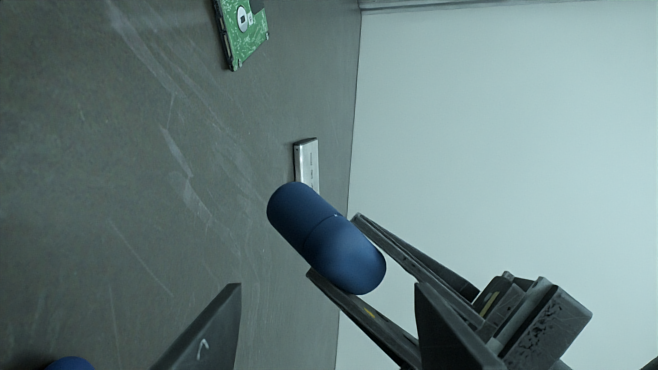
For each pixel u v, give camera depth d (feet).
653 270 2.526
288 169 1.921
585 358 2.506
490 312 0.681
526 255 2.701
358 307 0.680
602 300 2.552
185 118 1.172
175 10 1.117
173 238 1.134
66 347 0.819
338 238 0.611
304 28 2.079
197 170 1.234
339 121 2.761
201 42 1.237
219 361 0.421
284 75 1.849
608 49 2.864
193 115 1.208
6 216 0.701
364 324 0.677
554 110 2.857
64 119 0.804
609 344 2.494
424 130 3.026
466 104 3.000
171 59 1.107
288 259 1.948
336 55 2.653
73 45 0.819
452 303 0.670
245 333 1.550
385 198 2.982
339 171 2.791
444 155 2.956
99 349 0.898
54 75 0.781
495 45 3.046
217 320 0.415
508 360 0.659
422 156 2.989
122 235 0.956
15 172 0.715
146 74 1.018
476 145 2.922
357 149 3.106
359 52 3.273
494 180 2.845
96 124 0.878
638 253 2.563
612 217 2.638
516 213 2.769
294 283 2.030
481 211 2.821
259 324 1.664
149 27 1.023
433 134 3.005
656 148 2.666
